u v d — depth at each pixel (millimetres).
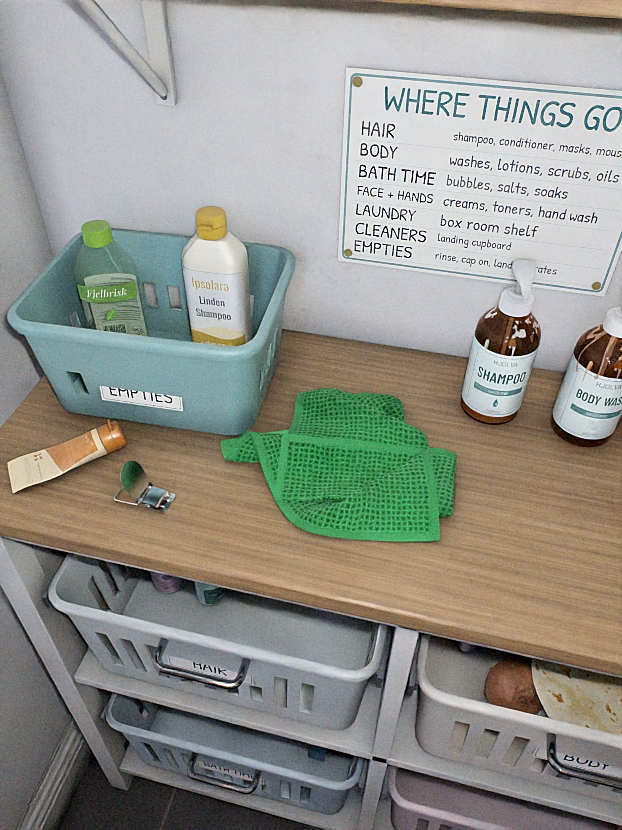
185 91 704
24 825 1079
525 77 619
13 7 689
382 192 722
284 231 786
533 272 637
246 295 747
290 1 624
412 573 609
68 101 744
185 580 1023
